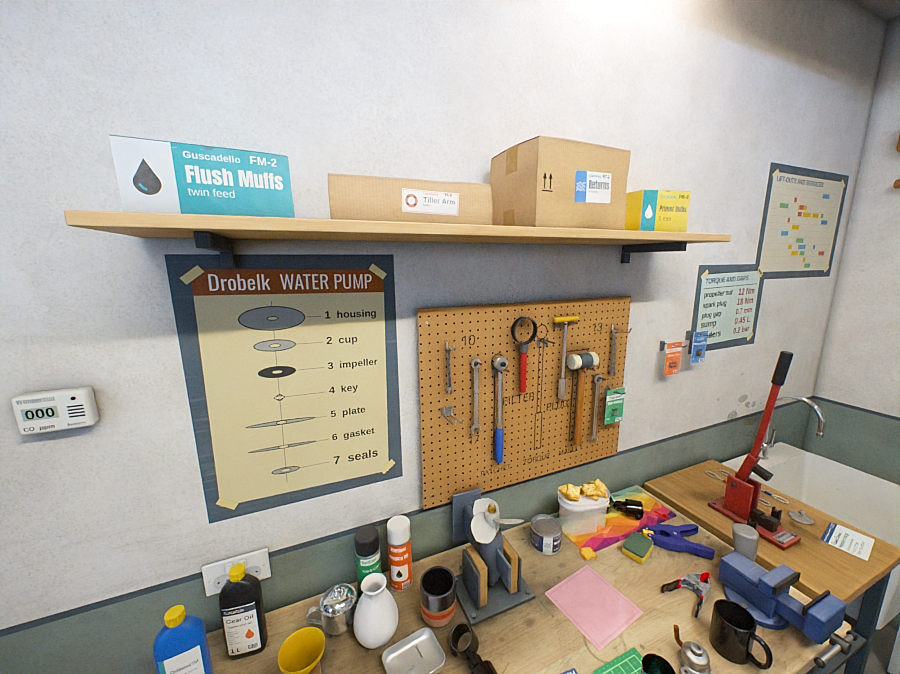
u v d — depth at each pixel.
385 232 0.672
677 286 1.403
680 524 1.272
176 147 0.552
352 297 0.919
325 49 0.801
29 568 0.756
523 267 1.108
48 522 0.755
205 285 0.790
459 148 0.961
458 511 1.127
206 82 0.730
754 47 1.337
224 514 0.890
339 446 0.976
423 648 0.867
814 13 1.437
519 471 1.220
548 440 1.247
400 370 1.008
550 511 1.346
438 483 1.098
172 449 0.821
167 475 0.827
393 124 0.885
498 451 1.132
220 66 0.734
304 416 0.925
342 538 1.029
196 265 0.777
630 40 1.115
